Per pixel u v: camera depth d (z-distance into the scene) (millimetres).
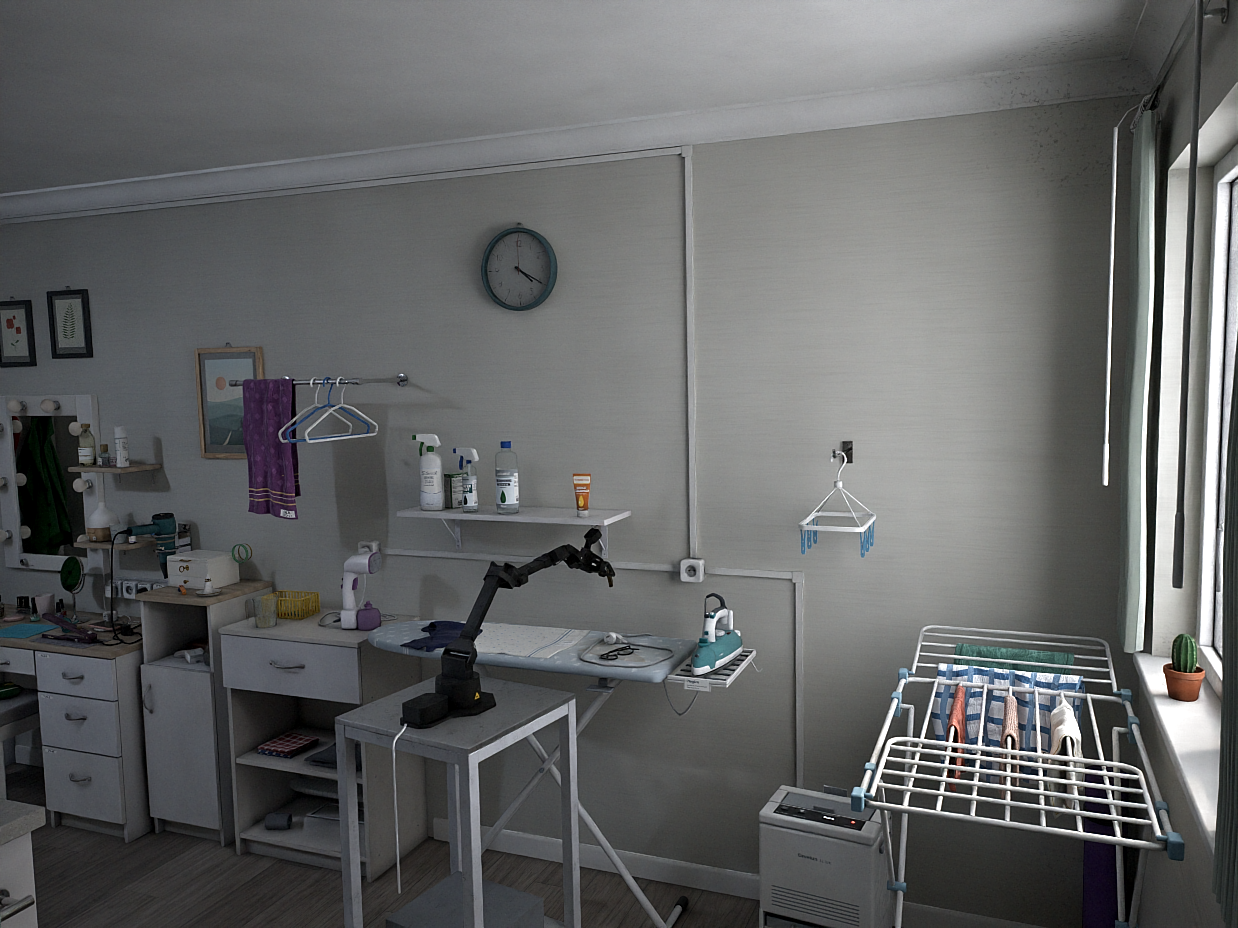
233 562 3920
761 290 3103
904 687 3056
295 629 3547
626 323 3284
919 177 2894
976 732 2633
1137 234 2435
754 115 3022
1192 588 2508
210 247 3916
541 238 3329
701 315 3184
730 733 3288
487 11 2184
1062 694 2481
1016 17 2296
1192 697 2208
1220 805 1352
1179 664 2220
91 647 3781
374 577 3774
